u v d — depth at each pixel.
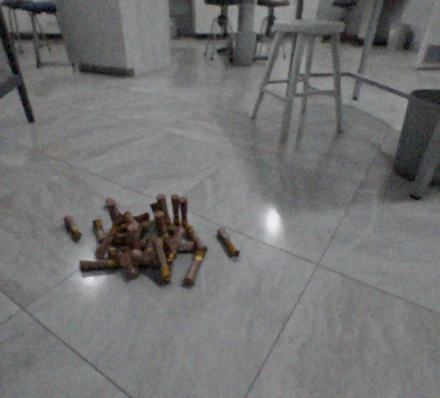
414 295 0.677
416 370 0.540
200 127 1.523
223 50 3.515
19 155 1.238
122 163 1.189
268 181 1.088
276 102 1.905
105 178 1.091
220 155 1.259
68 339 0.581
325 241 0.824
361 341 0.584
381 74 2.677
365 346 0.576
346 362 0.550
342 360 0.553
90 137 1.402
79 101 1.873
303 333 0.598
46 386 0.510
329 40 4.805
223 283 0.700
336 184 1.077
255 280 0.709
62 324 0.607
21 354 0.555
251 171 1.148
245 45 2.778
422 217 0.920
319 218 0.910
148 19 2.456
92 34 2.367
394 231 0.863
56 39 4.436
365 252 0.790
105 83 2.260
